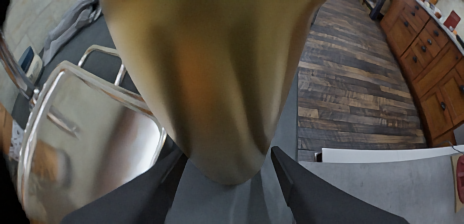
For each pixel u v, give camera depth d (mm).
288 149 136
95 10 203
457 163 301
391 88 1587
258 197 109
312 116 1225
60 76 111
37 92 77
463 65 818
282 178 72
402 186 272
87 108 107
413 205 240
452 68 970
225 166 60
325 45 1775
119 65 153
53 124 78
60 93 101
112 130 106
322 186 56
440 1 1362
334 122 1223
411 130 1295
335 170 287
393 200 252
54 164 56
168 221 84
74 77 120
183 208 93
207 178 111
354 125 1234
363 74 1616
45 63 113
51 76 94
